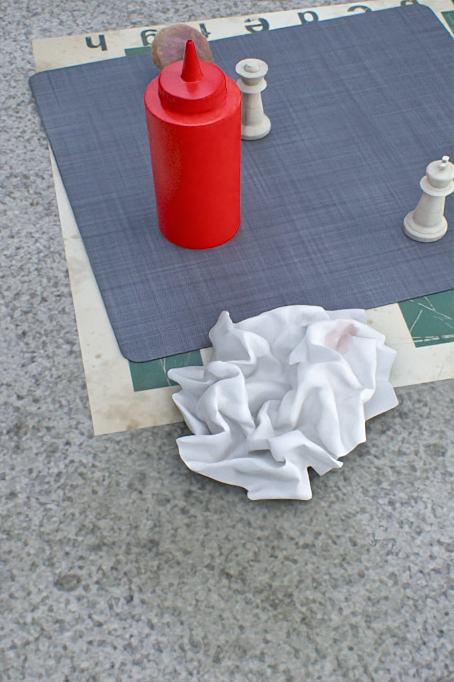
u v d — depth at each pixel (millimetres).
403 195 714
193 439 557
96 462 584
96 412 604
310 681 507
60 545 552
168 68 574
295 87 786
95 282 666
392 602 532
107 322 646
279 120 762
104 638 520
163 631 523
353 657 514
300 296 657
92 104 773
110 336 639
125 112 767
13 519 562
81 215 701
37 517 562
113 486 574
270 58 807
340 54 811
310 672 510
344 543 553
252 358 586
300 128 757
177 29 762
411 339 638
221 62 804
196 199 629
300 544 552
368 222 698
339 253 680
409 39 822
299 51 813
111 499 569
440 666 512
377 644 519
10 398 611
